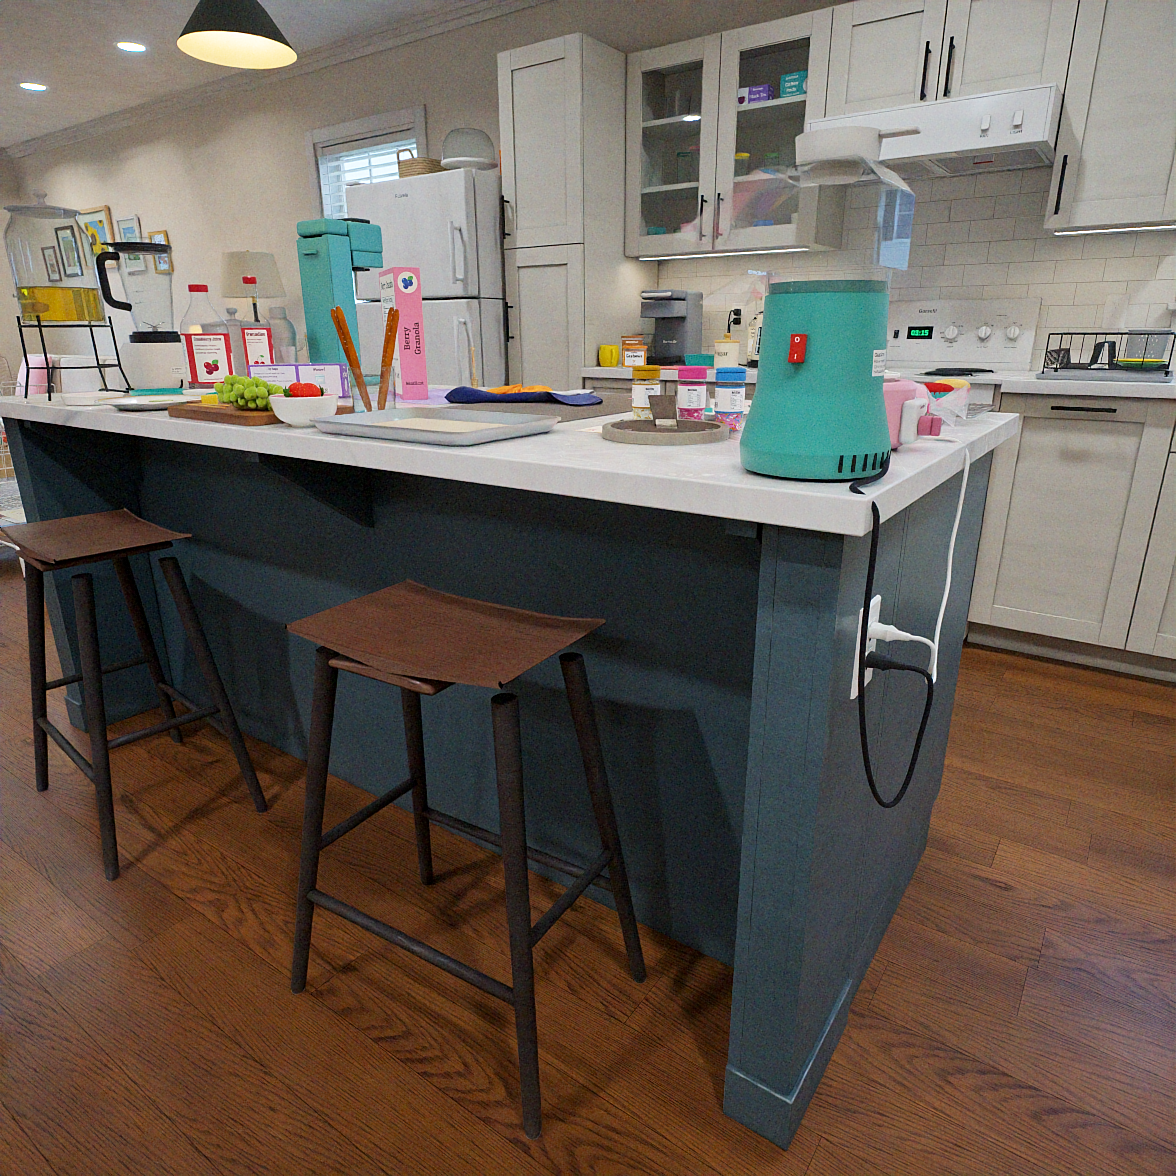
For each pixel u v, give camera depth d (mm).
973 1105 1138
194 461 1979
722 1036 1250
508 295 3469
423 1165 1059
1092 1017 1281
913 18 2619
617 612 1326
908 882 1585
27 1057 1220
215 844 1724
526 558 1413
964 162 2692
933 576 1235
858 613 911
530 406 1639
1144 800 1868
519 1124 1113
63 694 2441
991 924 1482
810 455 814
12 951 1429
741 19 3206
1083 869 1631
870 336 799
